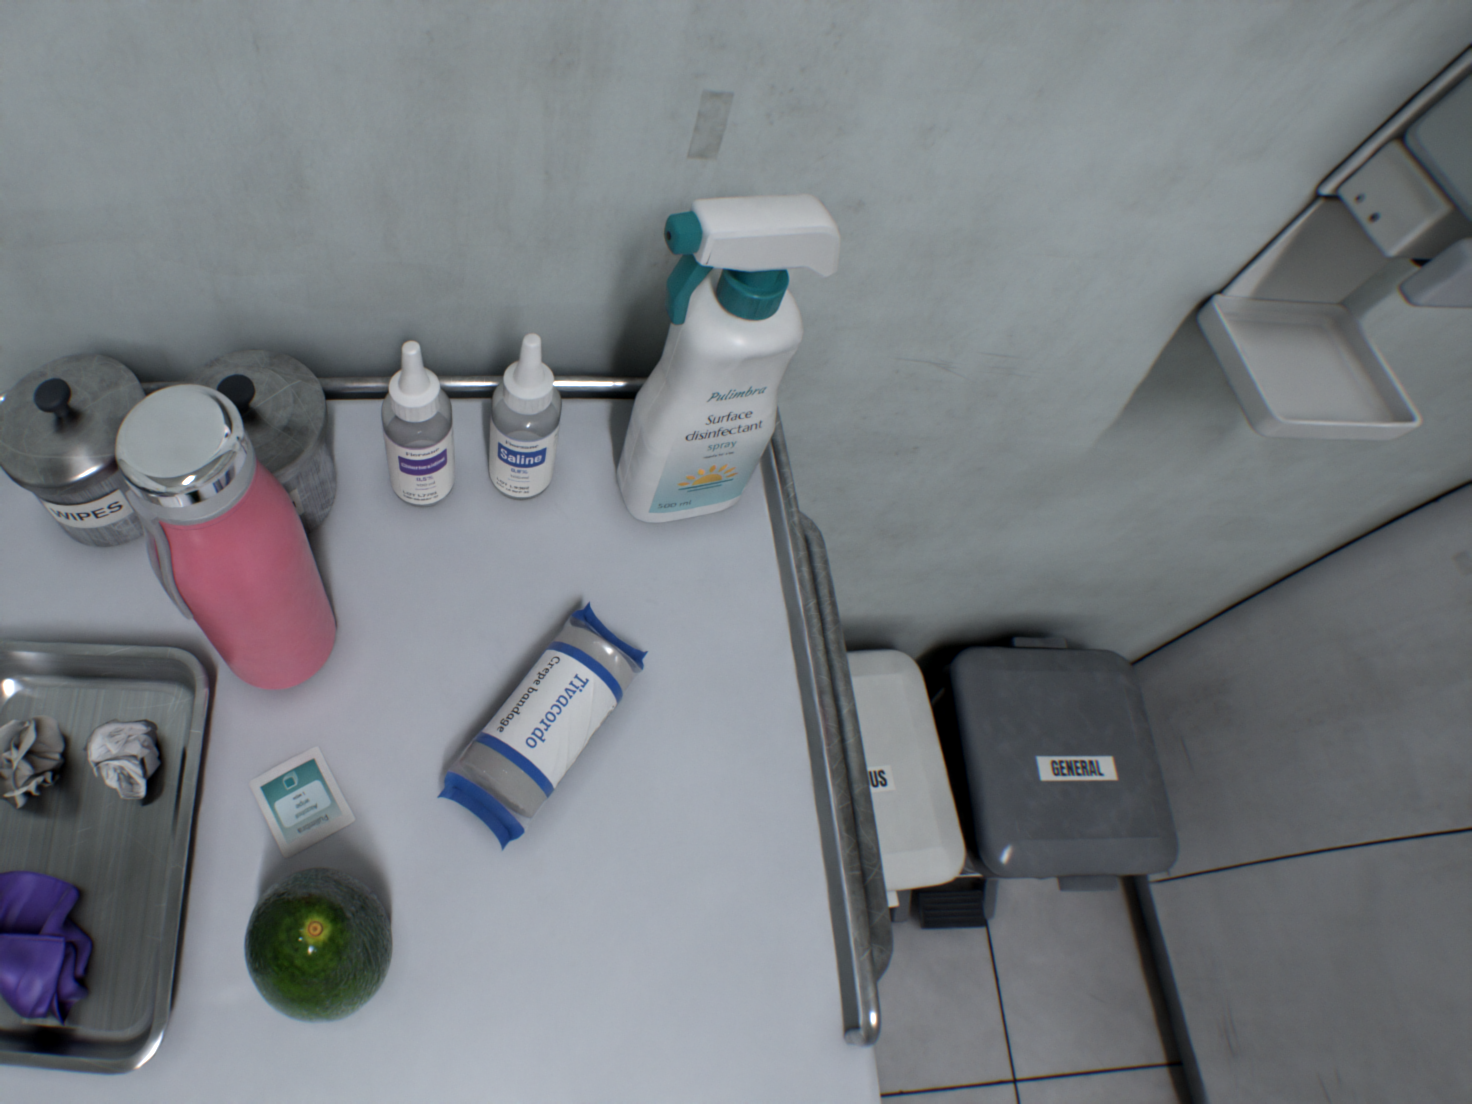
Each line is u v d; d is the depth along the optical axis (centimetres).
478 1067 44.1
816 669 51.0
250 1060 43.9
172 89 43.2
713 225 37.6
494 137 47.0
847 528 88.7
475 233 53.4
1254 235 51.9
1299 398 54.7
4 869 47.2
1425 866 84.6
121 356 62.4
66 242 52.2
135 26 39.7
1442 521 82.7
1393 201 44.1
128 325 59.5
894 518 86.9
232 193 49.8
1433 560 83.7
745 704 53.4
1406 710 86.5
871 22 40.3
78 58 41.0
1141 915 133.4
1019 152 47.1
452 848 49.2
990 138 46.3
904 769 102.1
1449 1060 82.5
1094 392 67.8
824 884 48.7
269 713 52.3
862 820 56.7
